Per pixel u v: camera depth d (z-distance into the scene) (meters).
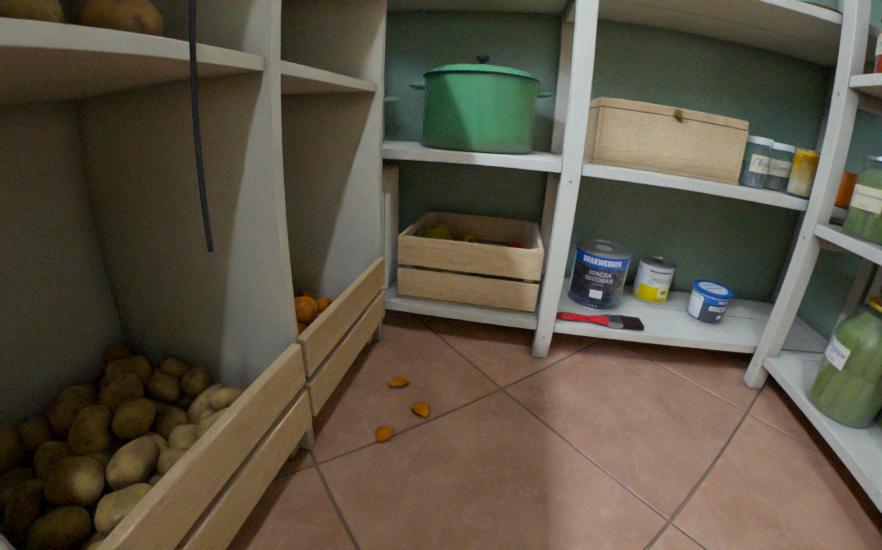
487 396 0.779
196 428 0.452
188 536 0.306
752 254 1.009
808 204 0.632
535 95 0.824
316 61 0.739
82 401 0.437
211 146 0.441
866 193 0.485
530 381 0.826
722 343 0.799
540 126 1.036
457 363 0.884
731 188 0.678
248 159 0.436
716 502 0.495
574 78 0.678
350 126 0.776
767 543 0.407
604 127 0.759
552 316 0.868
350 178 0.818
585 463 0.602
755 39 0.743
